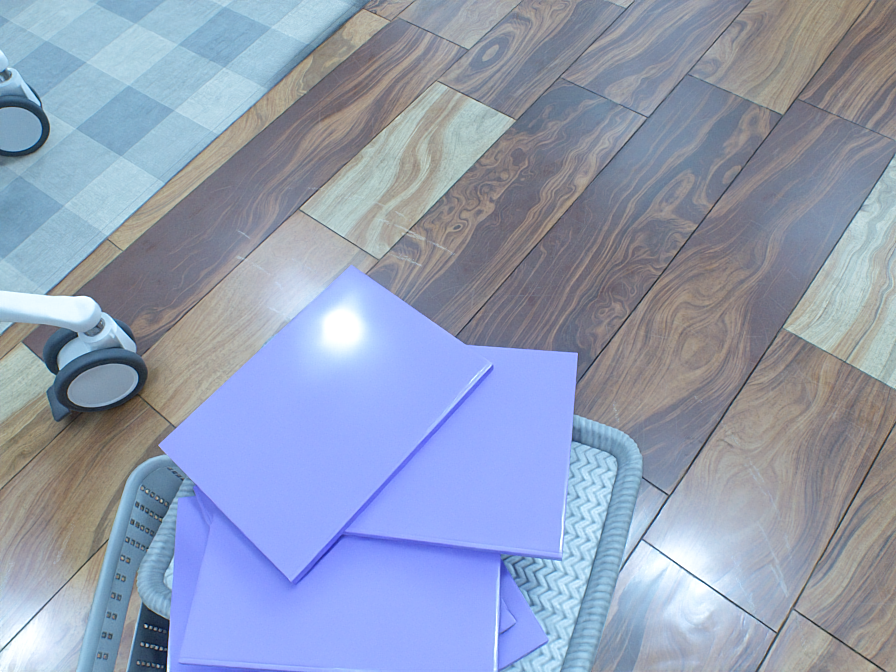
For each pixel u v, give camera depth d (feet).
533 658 1.812
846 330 2.707
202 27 3.908
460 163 3.277
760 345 2.708
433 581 1.753
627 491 1.953
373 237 3.114
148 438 2.739
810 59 3.413
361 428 1.896
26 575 2.519
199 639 1.709
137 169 3.425
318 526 1.775
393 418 1.899
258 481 1.856
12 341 3.014
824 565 2.309
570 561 1.917
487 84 3.511
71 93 3.738
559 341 2.790
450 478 1.827
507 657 1.704
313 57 3.720
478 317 2.873
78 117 3.642
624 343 2.761
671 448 2.544
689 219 3.017
